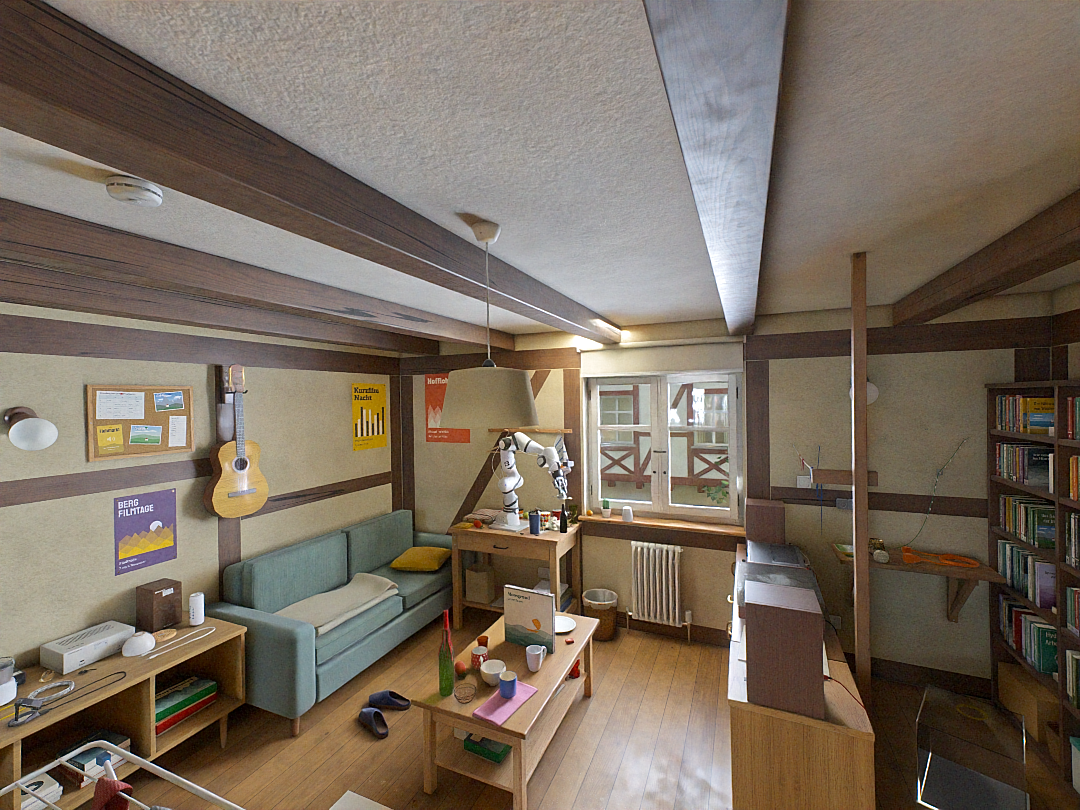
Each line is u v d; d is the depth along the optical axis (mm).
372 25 722
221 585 3079
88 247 1473
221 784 2327
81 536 2450
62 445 2385
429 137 1025
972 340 2879
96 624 2505
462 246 1652
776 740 1624
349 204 1183
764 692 1632
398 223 1348
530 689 2260
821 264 2078
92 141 781
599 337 3344
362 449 4200
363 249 1334
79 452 2444
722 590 3478
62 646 2263
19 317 2254
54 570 2358
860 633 1933
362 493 4198
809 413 3231
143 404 2688
